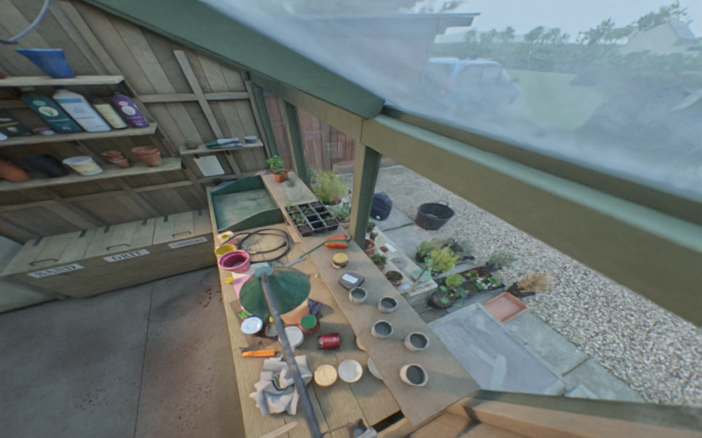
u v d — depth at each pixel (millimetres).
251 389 779
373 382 803
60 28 1015
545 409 369
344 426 653
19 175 1255
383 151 484
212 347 1575
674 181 3820
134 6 255
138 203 1822
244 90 1466
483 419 481
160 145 1543
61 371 1441
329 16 2008
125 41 1115
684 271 184
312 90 397
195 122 1510
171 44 1181
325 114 663
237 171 1888
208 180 1858
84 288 1734
